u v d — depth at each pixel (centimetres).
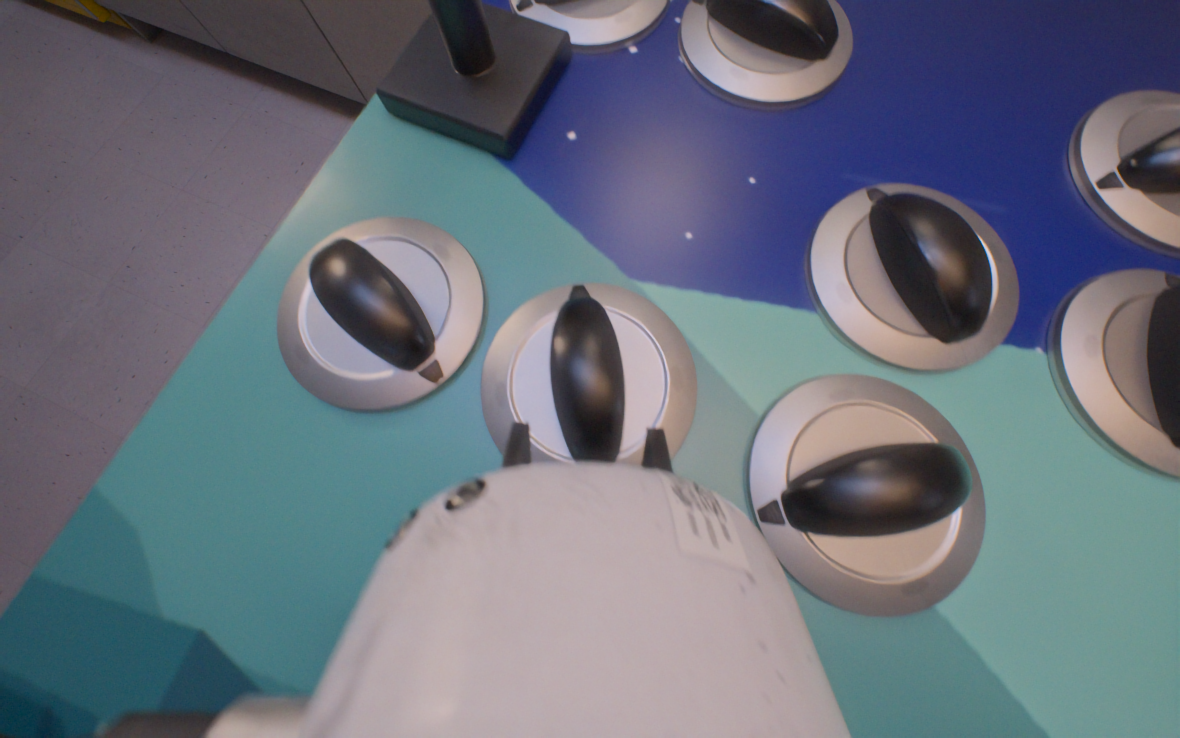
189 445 14.5
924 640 12.8
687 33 18.3
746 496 13.8
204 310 108.3
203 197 116.9
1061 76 18.2
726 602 5.6
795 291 15.7
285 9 88.8
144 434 14.6
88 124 123.7
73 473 98.1
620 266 16.0
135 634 13.0
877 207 15.3
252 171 119.0
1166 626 12.8
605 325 13.3
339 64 98.4
